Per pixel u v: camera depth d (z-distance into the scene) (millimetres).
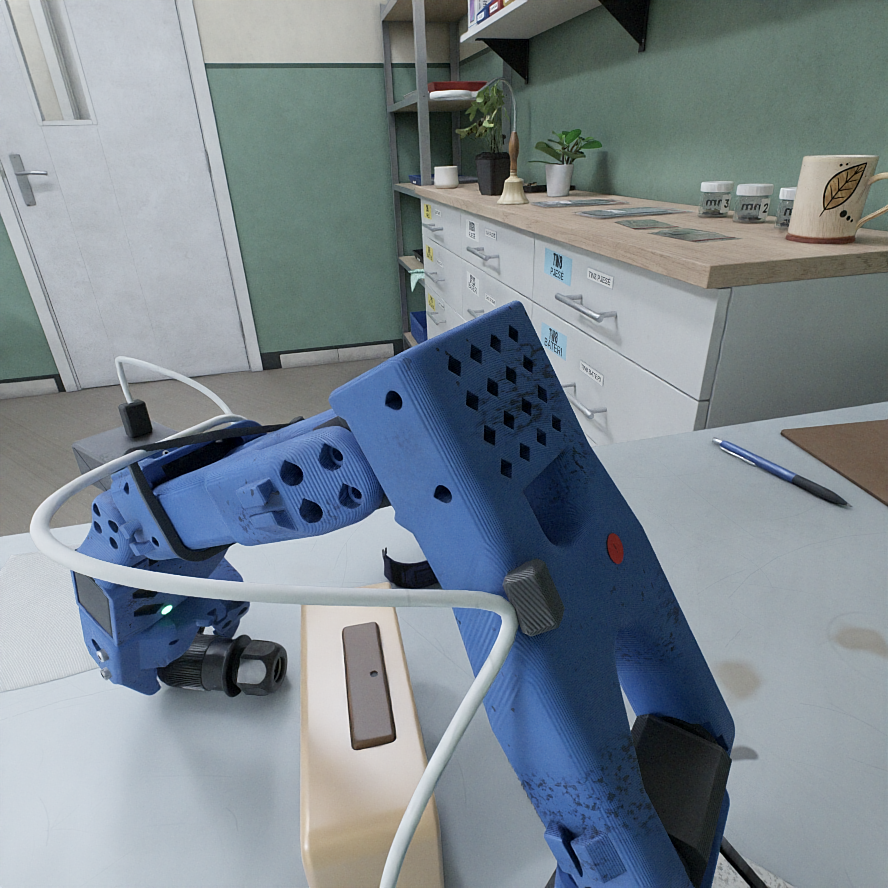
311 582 425
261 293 3039
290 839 267
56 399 2921
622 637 145
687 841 129
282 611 399
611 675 124
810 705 322
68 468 2267
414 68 2758
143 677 297
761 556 437
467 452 109
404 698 243
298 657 363
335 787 210
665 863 121
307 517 136
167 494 179
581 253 1023
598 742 115
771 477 537
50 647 375
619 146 1536
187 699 337
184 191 2748
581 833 121
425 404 107
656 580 150
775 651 356
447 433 108
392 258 3127
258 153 2754
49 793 289
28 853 265
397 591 100
